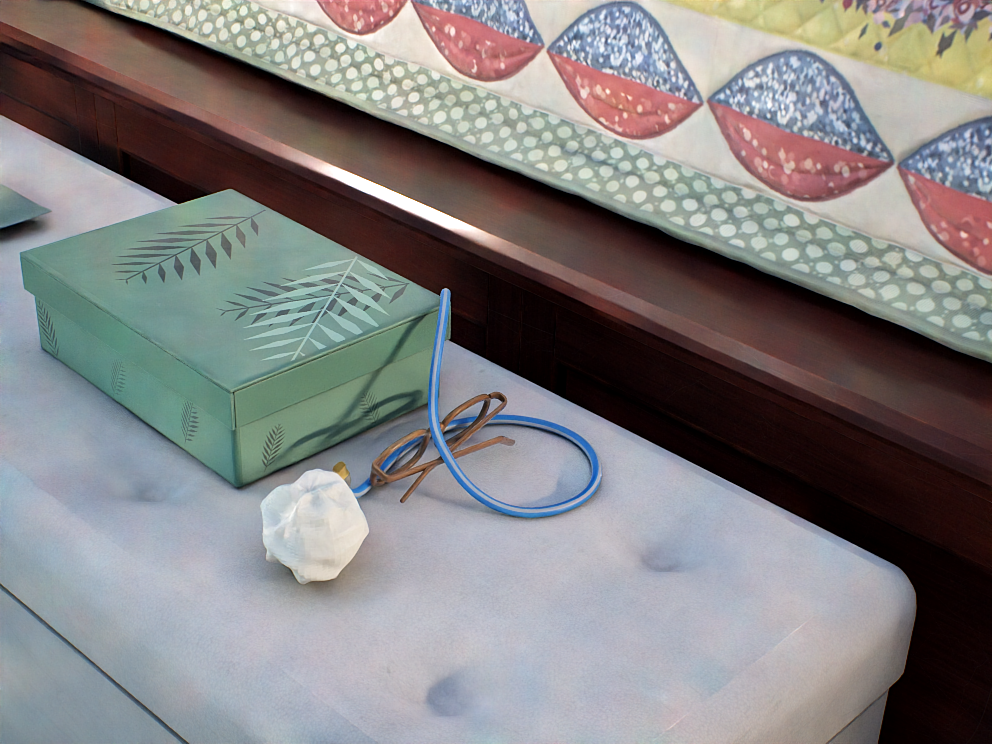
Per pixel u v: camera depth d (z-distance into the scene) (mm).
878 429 1052
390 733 864
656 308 1164
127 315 1107
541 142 1344
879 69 1104
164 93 1539
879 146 1121
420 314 1124
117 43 1670
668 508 1078
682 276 1210
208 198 1293
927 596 1137
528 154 1342
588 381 1316
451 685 935
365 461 1105
